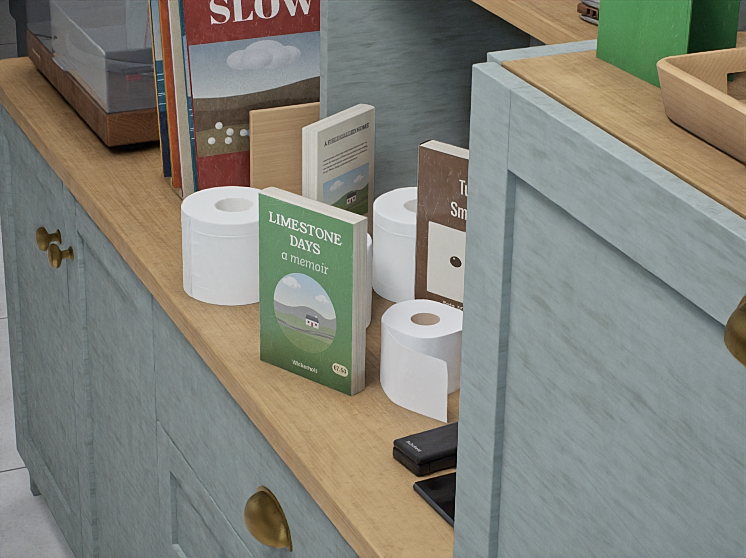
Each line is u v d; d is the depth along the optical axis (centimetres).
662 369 120.0
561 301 131.1
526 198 133.6
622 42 134.2
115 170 249.0
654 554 124.6
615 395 126.1
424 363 186.1
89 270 254.5
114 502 262.0
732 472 114.2
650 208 116.7
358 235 185.7
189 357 214.3
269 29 227.8
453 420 188.2
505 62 136.1
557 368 133.2
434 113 229.9
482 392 143.5
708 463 116.6
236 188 217.1
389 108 227.0
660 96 129.7
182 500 229.5
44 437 298.6
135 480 249.2
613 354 125.5
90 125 258.4
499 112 133.6
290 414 188.8
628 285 122.3
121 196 240.7
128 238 228.5
